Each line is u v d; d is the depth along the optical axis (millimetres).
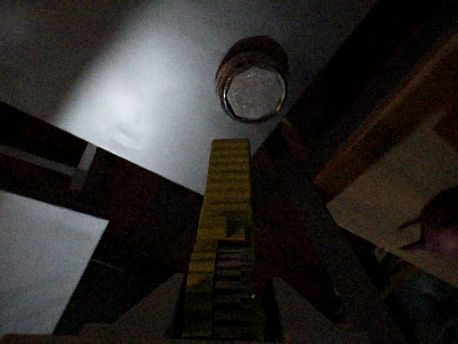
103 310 1376
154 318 113
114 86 432
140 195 1582
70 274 634
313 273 2055
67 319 1264
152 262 1778
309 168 507
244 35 427
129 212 1619
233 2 406
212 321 128
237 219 172
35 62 403
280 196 1718
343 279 380
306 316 118
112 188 658
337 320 1783
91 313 1336
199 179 522
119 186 1541
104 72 422
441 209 520
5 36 385
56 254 605
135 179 1536
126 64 421
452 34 408
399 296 1634
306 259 1984
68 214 568
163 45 417
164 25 406
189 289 132
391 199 523
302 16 426
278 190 1697
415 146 480
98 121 451
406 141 473
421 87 434
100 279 1475
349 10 432
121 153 480
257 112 442
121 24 398
